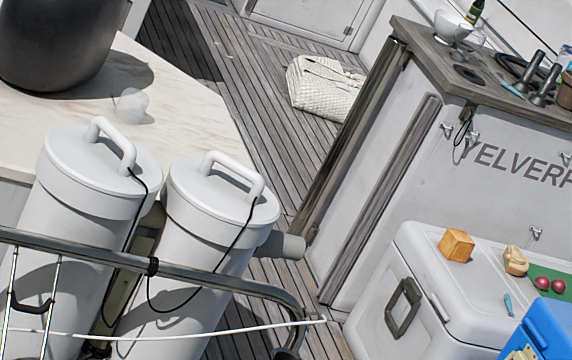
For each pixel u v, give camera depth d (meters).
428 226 3.243
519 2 5.259
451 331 2.879
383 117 3.456
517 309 3.011
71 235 1.657
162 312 1.750
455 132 3.235
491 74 3.395
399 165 3.250
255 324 3.209
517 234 3.502
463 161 3.298
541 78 3.623
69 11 1.956
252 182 1.751
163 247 1.755
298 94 4.841
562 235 3.552
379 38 5.761
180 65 4.720
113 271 1.711
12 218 1.842
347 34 5.858
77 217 1.644
